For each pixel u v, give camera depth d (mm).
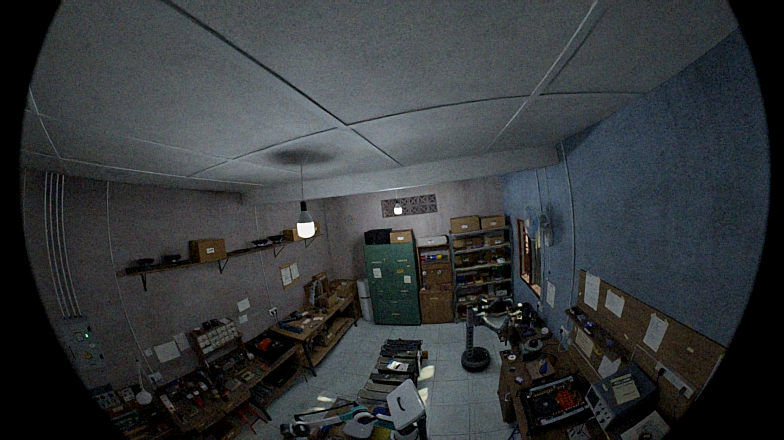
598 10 223
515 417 956
